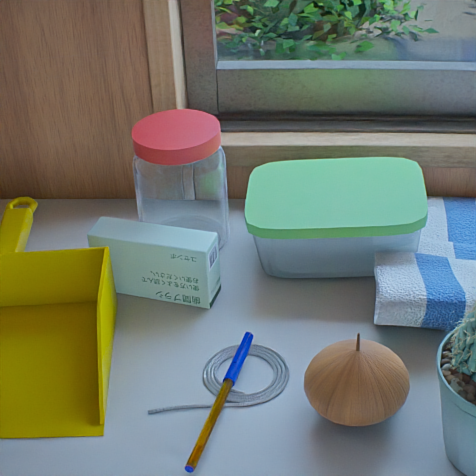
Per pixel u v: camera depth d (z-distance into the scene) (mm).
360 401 590
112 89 835
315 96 880
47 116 857
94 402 650
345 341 627
